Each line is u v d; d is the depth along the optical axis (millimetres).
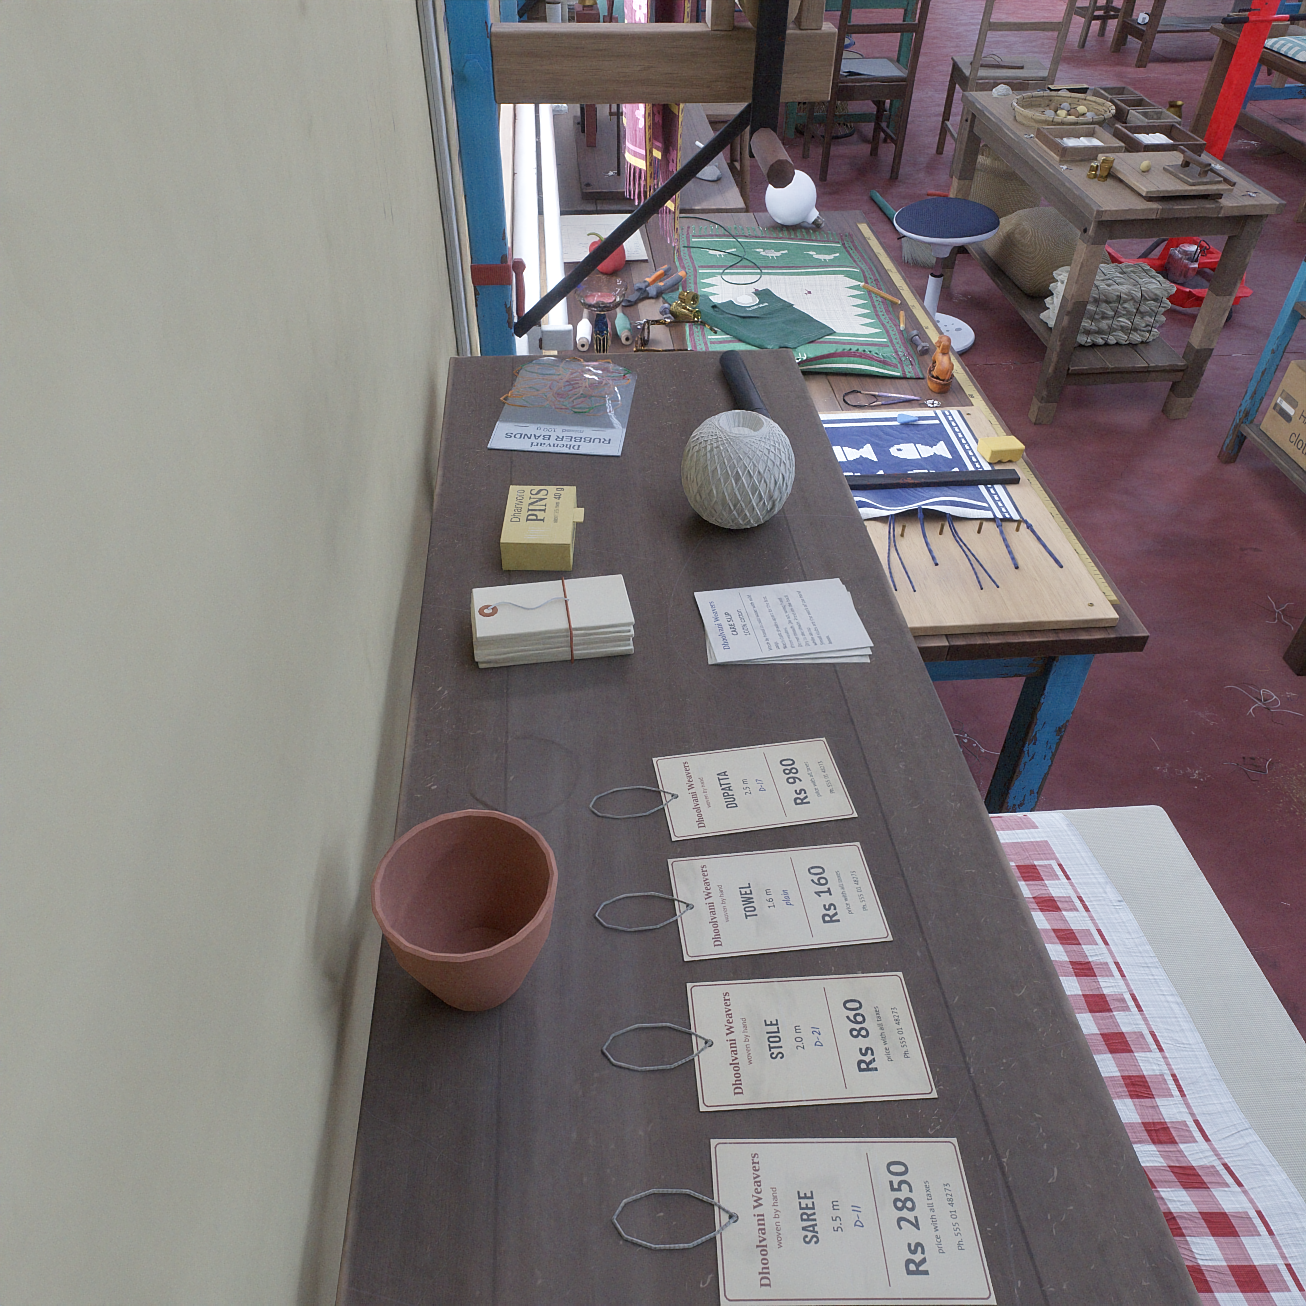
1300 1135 986
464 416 748
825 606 589
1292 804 2317
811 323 2235
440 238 928
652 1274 338
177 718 255
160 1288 234
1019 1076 389
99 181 229
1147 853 1224
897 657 561
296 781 360
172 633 255
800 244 2575
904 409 1929
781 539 641
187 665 263
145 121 257
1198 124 5722
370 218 569
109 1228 211
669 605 591
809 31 994
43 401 198
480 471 694
